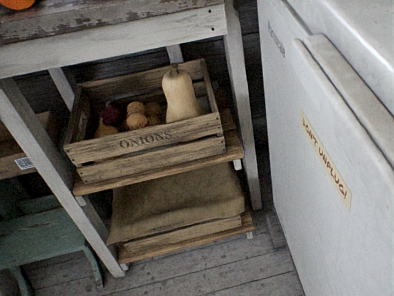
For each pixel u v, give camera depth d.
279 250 1.252
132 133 0.875
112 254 1.149
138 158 0.929
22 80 1.174
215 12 0.697
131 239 1.192
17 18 0.610
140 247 1.175
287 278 1.174
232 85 1.034
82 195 0.962
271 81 0.804
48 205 1.266
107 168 0.928
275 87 0.776
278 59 0.691
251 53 1.291
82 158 0.891
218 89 1.242
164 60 1.237
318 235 0.689
